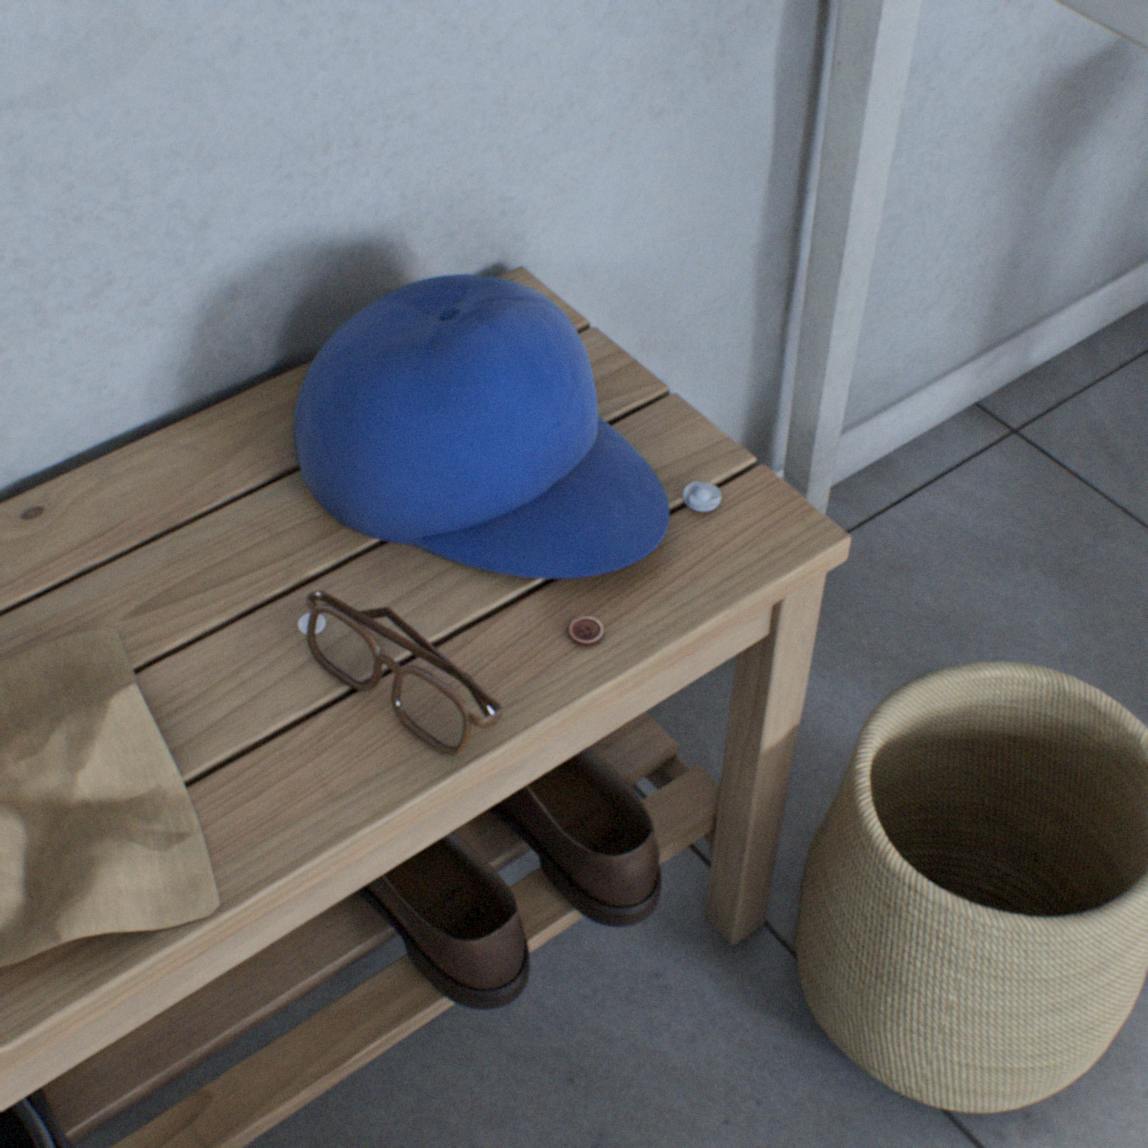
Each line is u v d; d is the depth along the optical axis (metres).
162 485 1.001
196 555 0.962
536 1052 1.236
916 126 1.380
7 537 0.971
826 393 1.398
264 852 0.826
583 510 0.957
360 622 0.895
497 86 1.059
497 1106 1.207
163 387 1.037
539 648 0.917
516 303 0.949
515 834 1.207
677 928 1.308
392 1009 1.112
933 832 1.300
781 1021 1.255
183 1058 1.087
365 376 0.929
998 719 1.178
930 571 1.570
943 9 1.305
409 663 0.909
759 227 1.328
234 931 0.814
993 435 1.700
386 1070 1.226
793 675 1.059
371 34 0.972
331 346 0.974
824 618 1.529
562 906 1.166
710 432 1.037
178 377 1.039
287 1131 1.193
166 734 0.875
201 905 0.803
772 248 1.357
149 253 0.968
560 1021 1.253
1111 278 1.782
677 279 1.302
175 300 1.001
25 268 0.921
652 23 1.112
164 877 0.808
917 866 1.314
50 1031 0.767
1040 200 1.585
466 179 1.092
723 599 0.942
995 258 1.599
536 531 0.950
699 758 1.420
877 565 1.575
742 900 1.248
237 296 1.029
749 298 1.380
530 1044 1.240
